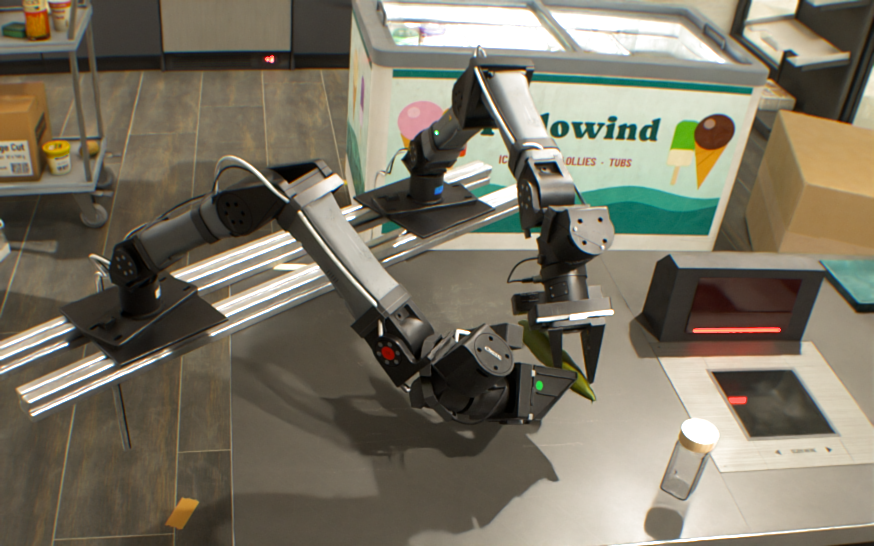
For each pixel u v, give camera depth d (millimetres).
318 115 4243
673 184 3116
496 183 3019
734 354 1509
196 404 2678
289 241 1575
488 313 1532
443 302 1545
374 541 1148
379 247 1582
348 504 1191
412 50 2651
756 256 1478
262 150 3926
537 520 1197
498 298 1567
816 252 3180
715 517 1226
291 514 1170
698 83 2852
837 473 1312
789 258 1486
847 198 3015
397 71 2692
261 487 1200
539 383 1183
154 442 2548
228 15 4369
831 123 3466
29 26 2787
